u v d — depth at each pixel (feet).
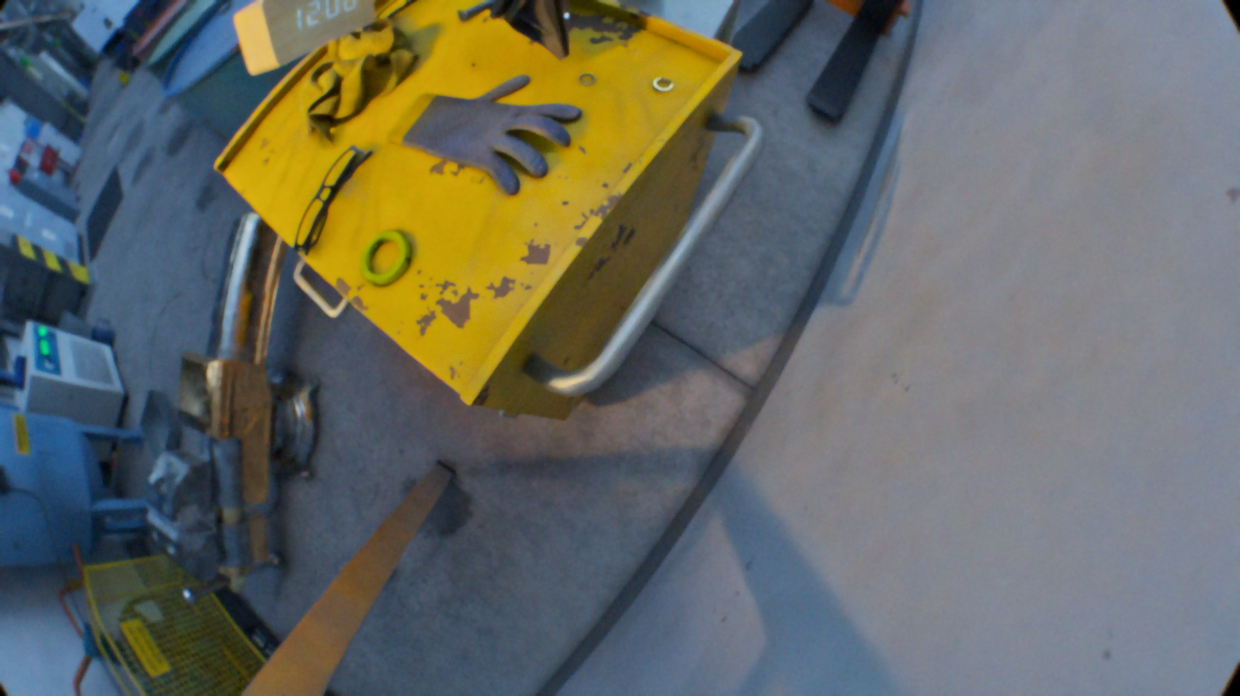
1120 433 0.393
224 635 2.697
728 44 2.643
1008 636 0.435
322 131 1.297
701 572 2.287
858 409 1.783
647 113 1.357
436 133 1.322
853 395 1.914
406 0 1.463
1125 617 0.180
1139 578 0.193
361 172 1.320
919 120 2.880
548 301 1.194
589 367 1.219
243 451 2.837
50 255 2.657
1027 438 0.704
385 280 1.205
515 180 1.270
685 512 3.461
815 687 0.862
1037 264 0.897
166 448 3.411
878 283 2.339
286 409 3.503
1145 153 0.361
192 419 2.392
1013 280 1.016
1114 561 0.276
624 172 1.305
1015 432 0.760
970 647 0.511
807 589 1.278
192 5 1.870
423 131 1.326
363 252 1.222
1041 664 0.307
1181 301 0.258
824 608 1.114
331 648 0.940
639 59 1.417
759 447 2.816
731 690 1.187
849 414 1.844
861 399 1.808
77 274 3.619
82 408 2.638
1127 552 0.253
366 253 1.221
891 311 1.966
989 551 0.643
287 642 0.813
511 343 1.124
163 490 1.874
